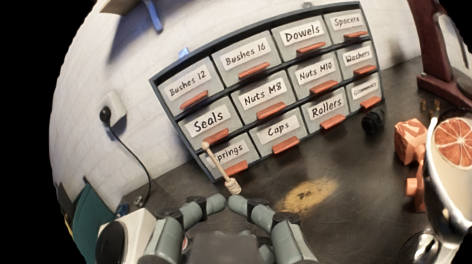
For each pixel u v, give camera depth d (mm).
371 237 166
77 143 365
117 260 149
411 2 213
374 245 155
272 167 346
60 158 324
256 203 131
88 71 296
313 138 370
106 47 296
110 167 450
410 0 211
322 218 219
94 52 279
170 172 497
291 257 65
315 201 245
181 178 442
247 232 153
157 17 311
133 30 313
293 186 287
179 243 73
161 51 369
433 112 240
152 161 486
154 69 383
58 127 277
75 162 383
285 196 276
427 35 242
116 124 406
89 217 321
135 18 297
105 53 304
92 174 433
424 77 319
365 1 406
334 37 328
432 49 254
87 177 428
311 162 316
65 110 286
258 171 352
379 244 153
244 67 353
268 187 306
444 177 51
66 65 194
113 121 362
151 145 465
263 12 387
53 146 262
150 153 474
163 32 348
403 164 222
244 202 137
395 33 474
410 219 153
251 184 329
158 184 465
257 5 375
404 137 203
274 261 111
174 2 316
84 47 240
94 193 416
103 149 419
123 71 354
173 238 70
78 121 341
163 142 472
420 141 189
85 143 383
